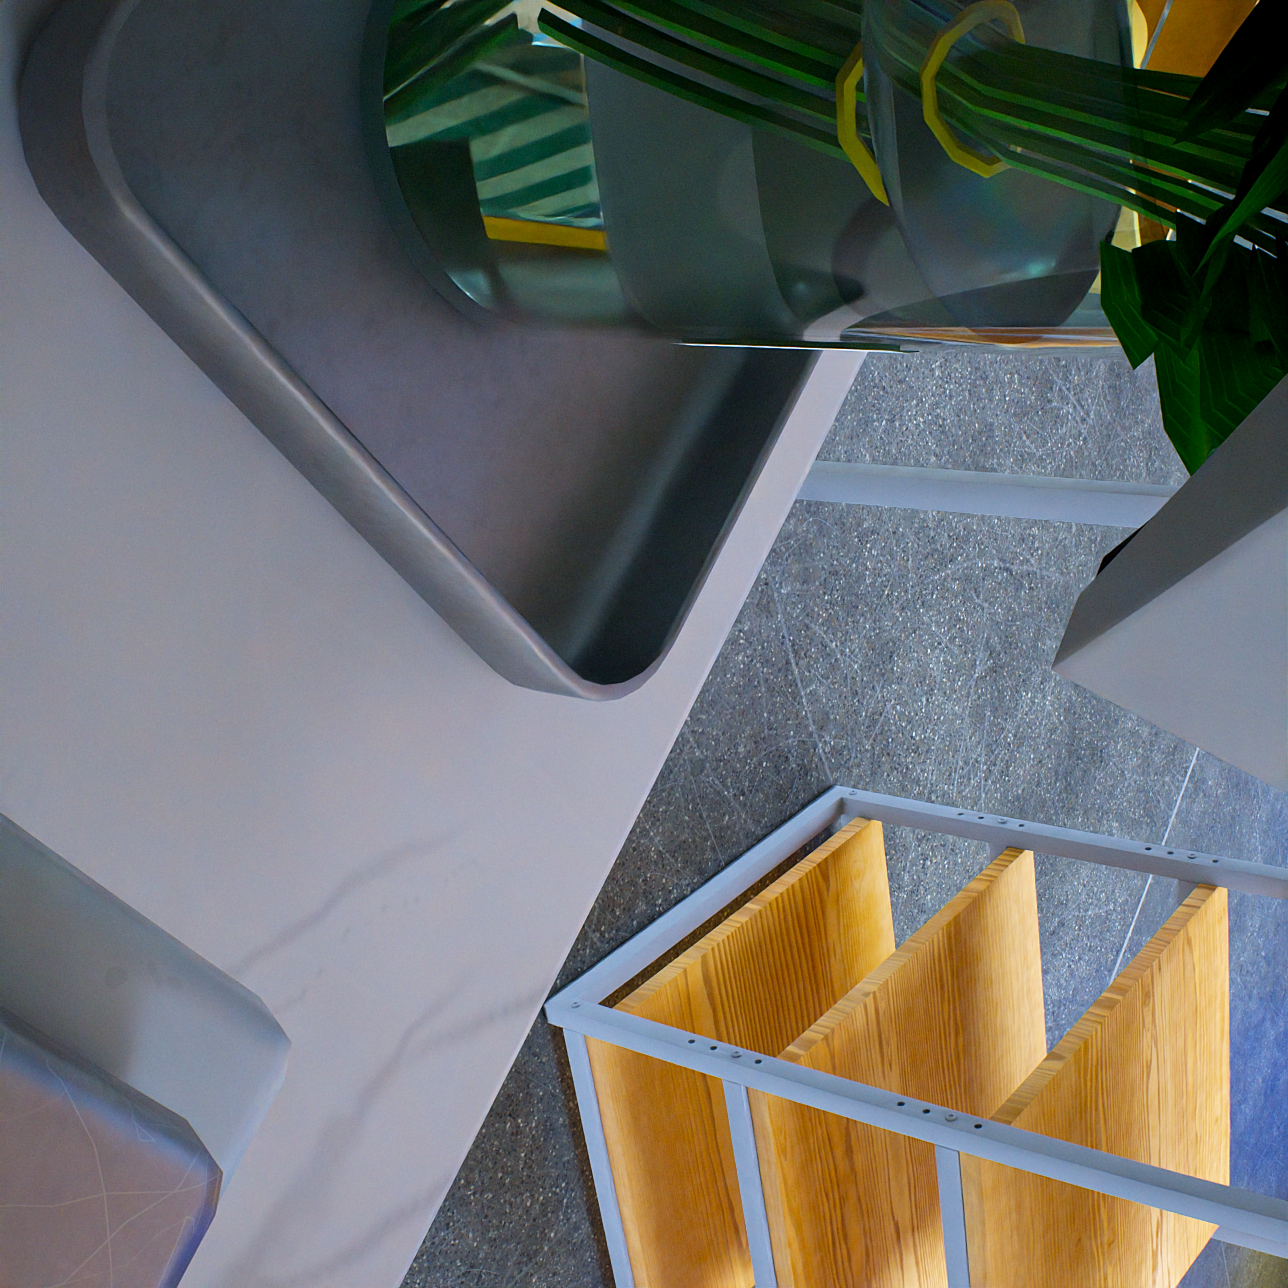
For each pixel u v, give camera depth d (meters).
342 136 0.280
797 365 0.348
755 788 1.985
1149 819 2.805
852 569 2.086
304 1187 0.299
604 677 0.319
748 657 1.951
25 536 0.248
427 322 0.298
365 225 0.285
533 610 0.324
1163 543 0.056
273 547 0.282
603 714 0.346
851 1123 1.722
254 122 0.266
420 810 0.312
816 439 0.390
